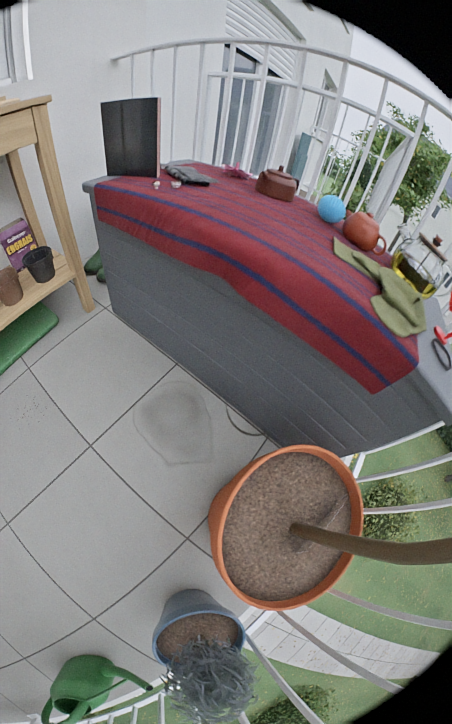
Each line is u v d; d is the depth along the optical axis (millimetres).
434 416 197
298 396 453
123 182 410
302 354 376
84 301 845
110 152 385
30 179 594
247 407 650
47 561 478
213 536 328
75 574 467
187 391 751
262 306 310
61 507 565
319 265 265
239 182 445
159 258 483
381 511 307
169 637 285
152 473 626
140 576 478
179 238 348
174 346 726
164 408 722
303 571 277
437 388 173
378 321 219
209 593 449
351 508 328
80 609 409
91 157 693
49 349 823
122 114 290
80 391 744
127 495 594
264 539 318
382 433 311
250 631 313
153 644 257
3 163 465
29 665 240
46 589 430
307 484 363
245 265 290
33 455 634
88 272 1013
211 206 337
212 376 681
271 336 408
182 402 732
